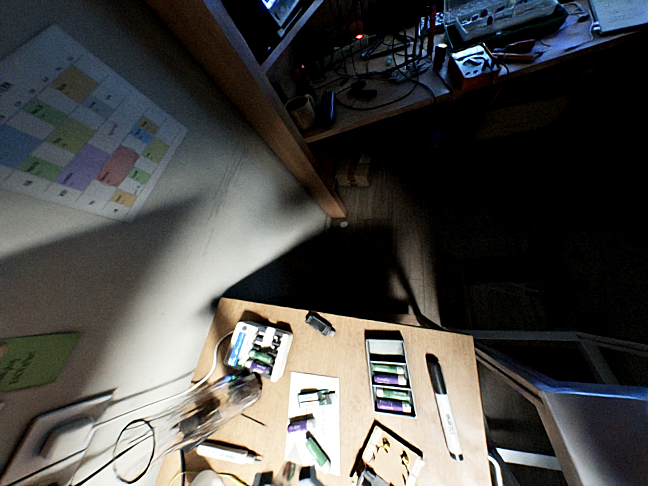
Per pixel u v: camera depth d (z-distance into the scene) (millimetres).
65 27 300
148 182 399
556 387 287
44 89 282
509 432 756
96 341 333
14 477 257
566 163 996
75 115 308
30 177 272
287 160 831
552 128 1215
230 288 595
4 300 255
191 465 388
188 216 476
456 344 345
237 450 371
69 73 302
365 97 751
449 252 1091
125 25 365
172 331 444
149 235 402
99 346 336
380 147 1534
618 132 653
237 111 616
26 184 269
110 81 345
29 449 268
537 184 1006
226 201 579
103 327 341
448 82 652
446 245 1111
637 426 242
